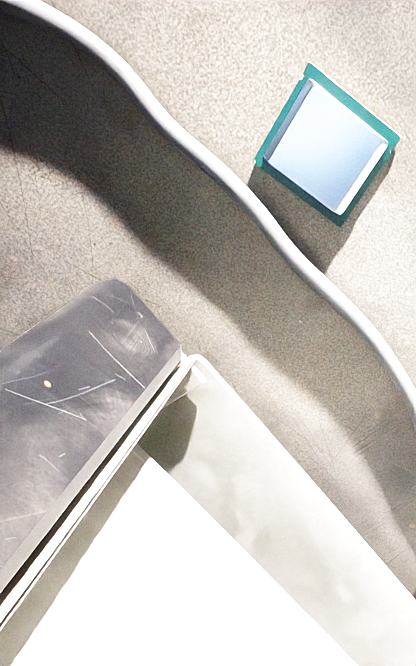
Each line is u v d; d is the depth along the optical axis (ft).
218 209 0.773
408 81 0.696
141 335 0.724
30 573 0.479
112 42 0.692
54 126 0.737
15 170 0.763
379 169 0.736
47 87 0.717
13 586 0.478
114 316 0.698
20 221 0.793
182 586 0.677
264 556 0.987
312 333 0.849
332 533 0.958
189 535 0.725
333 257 0.796
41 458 0.520
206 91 0.710
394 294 0.817
